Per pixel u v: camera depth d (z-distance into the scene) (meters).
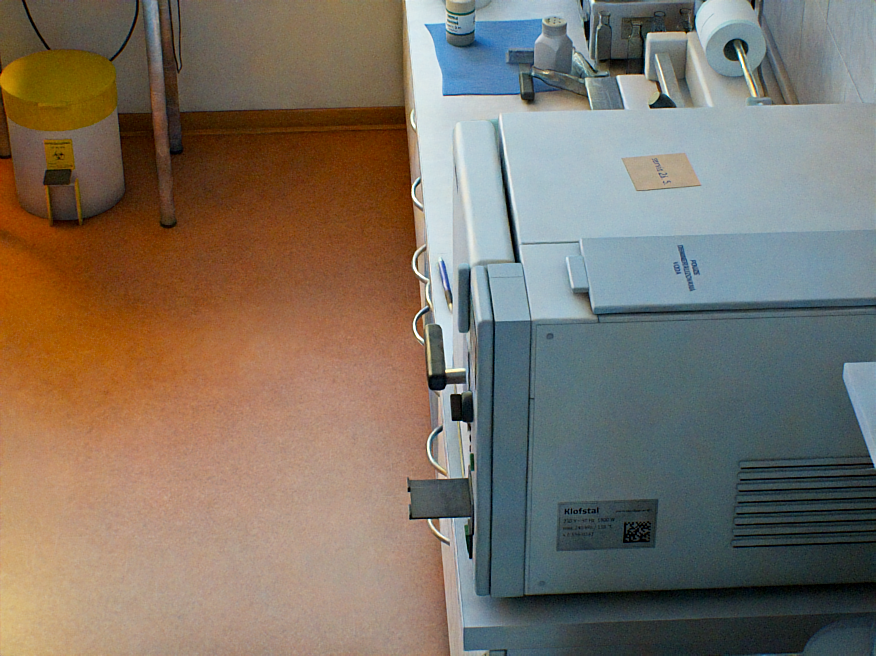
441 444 3.558
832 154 2.506
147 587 3.766
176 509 3.943
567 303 2.249
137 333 4.410
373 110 5.098
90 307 4.488
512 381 2.266
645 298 2.237
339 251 4.668
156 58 4.513
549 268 2.304
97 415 4.179
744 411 2.305
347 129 5.103
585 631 2.435
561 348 2.244
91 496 3.974
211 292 4.535
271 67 5.032
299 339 4.393
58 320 4.449
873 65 2.901
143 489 3.991
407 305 4.495
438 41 3.608
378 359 4.335
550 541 2.392
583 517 2.375
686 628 2.442
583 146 2.521
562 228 2.371
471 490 2.402
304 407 4.201
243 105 5.084
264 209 4.812
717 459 2.340
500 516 2.369
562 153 2.507
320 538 3.876
